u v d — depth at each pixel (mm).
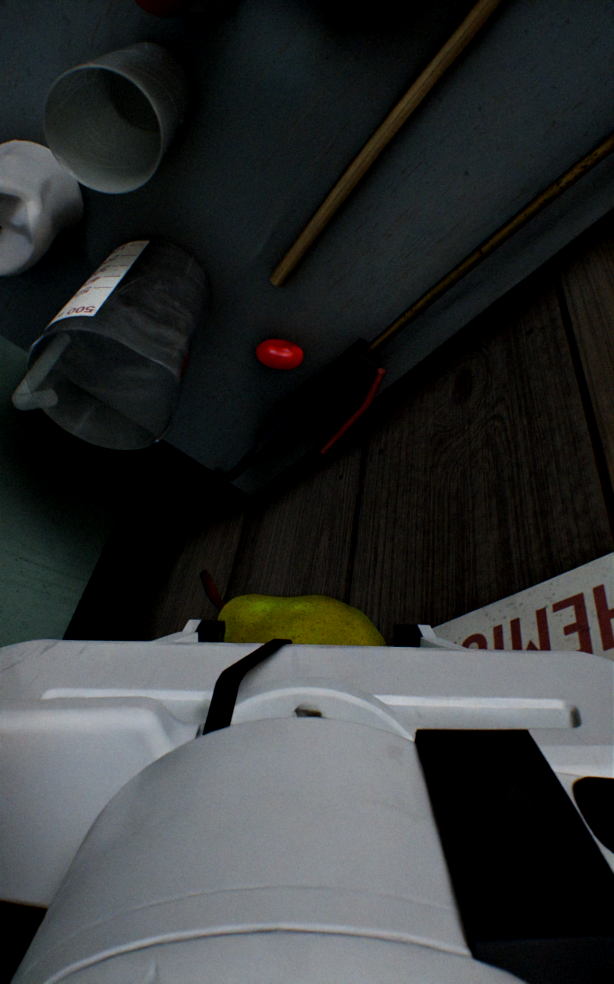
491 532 368
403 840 79
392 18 350
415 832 82
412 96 373
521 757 97
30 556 950
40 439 1052
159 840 82
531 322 451
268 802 84
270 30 365
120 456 1142
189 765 99
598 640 254
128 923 68
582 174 383
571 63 352
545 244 438
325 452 593
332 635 240
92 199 463
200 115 409
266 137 414
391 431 537
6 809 142
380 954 60
